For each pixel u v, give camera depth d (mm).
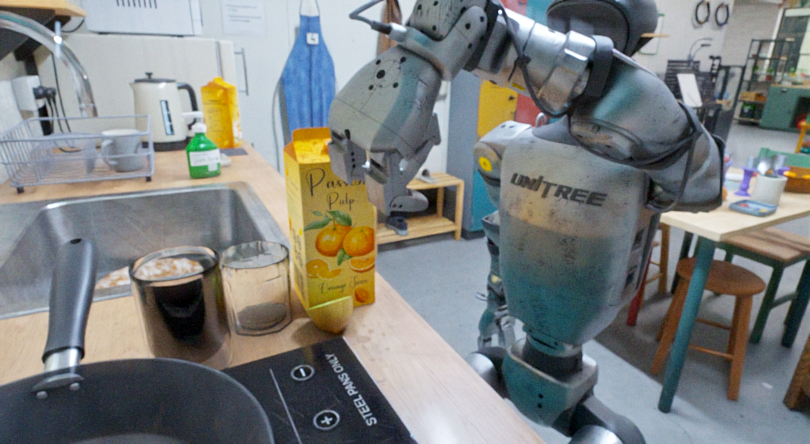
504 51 393
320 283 559
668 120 380
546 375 698
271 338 526
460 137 3069
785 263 1959
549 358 696
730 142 7464
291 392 361
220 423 297
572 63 367
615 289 592
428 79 350
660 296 2505
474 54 374
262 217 900
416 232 3027
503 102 2913
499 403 436
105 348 500
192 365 314
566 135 596
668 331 1818
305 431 325
